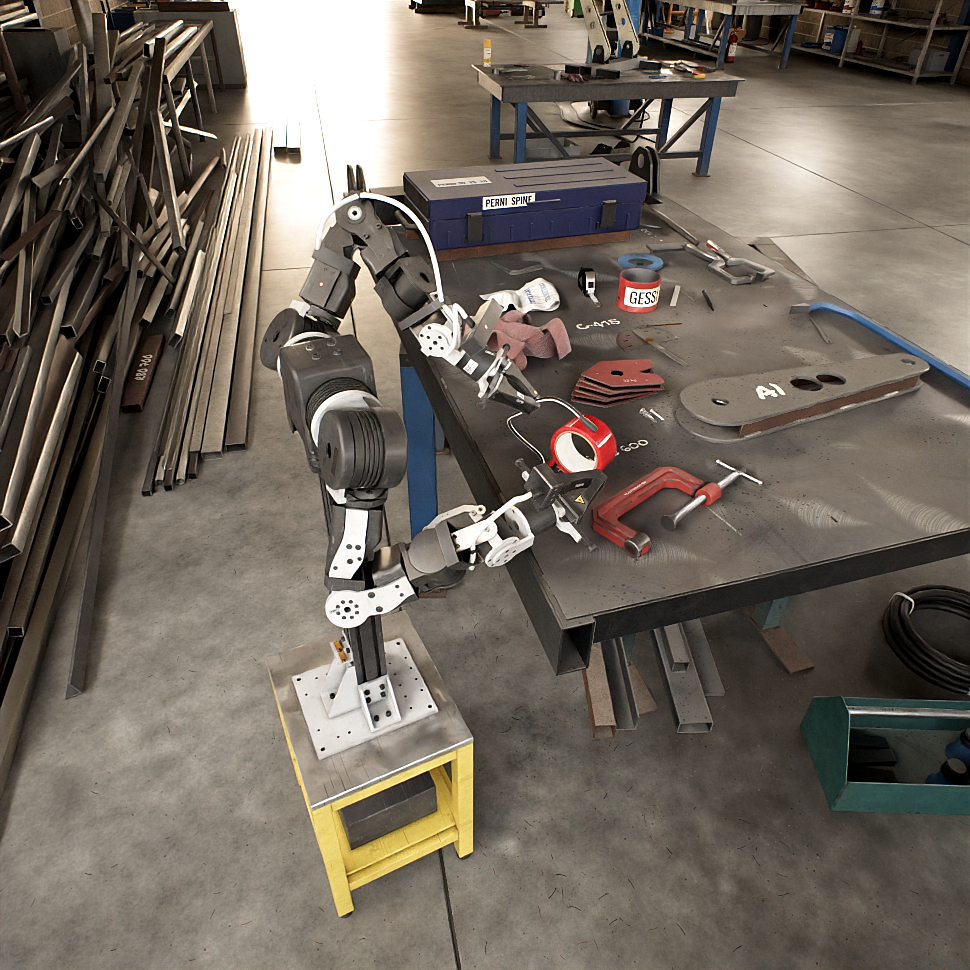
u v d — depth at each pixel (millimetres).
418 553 969
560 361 1560
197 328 3767
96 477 2766
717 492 1163
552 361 1560
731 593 1049
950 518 1154
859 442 1324
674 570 1051
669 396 1448
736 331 1689
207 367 3420
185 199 5230
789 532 1122
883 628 2215
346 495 923
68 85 5377
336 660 1397
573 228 2055
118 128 4777
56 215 3804
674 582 1032
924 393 1470
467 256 2037
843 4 12253
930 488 1216
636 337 1653
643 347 1618
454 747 1370
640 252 2100
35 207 3916
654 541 1101
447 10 18824
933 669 2067
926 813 1757
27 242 3490
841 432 1350
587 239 2129
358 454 874
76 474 2779
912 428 1364
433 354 1137
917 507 1175
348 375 978
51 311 3232
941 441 1330
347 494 914
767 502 1180
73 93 5549
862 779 1810
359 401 946
